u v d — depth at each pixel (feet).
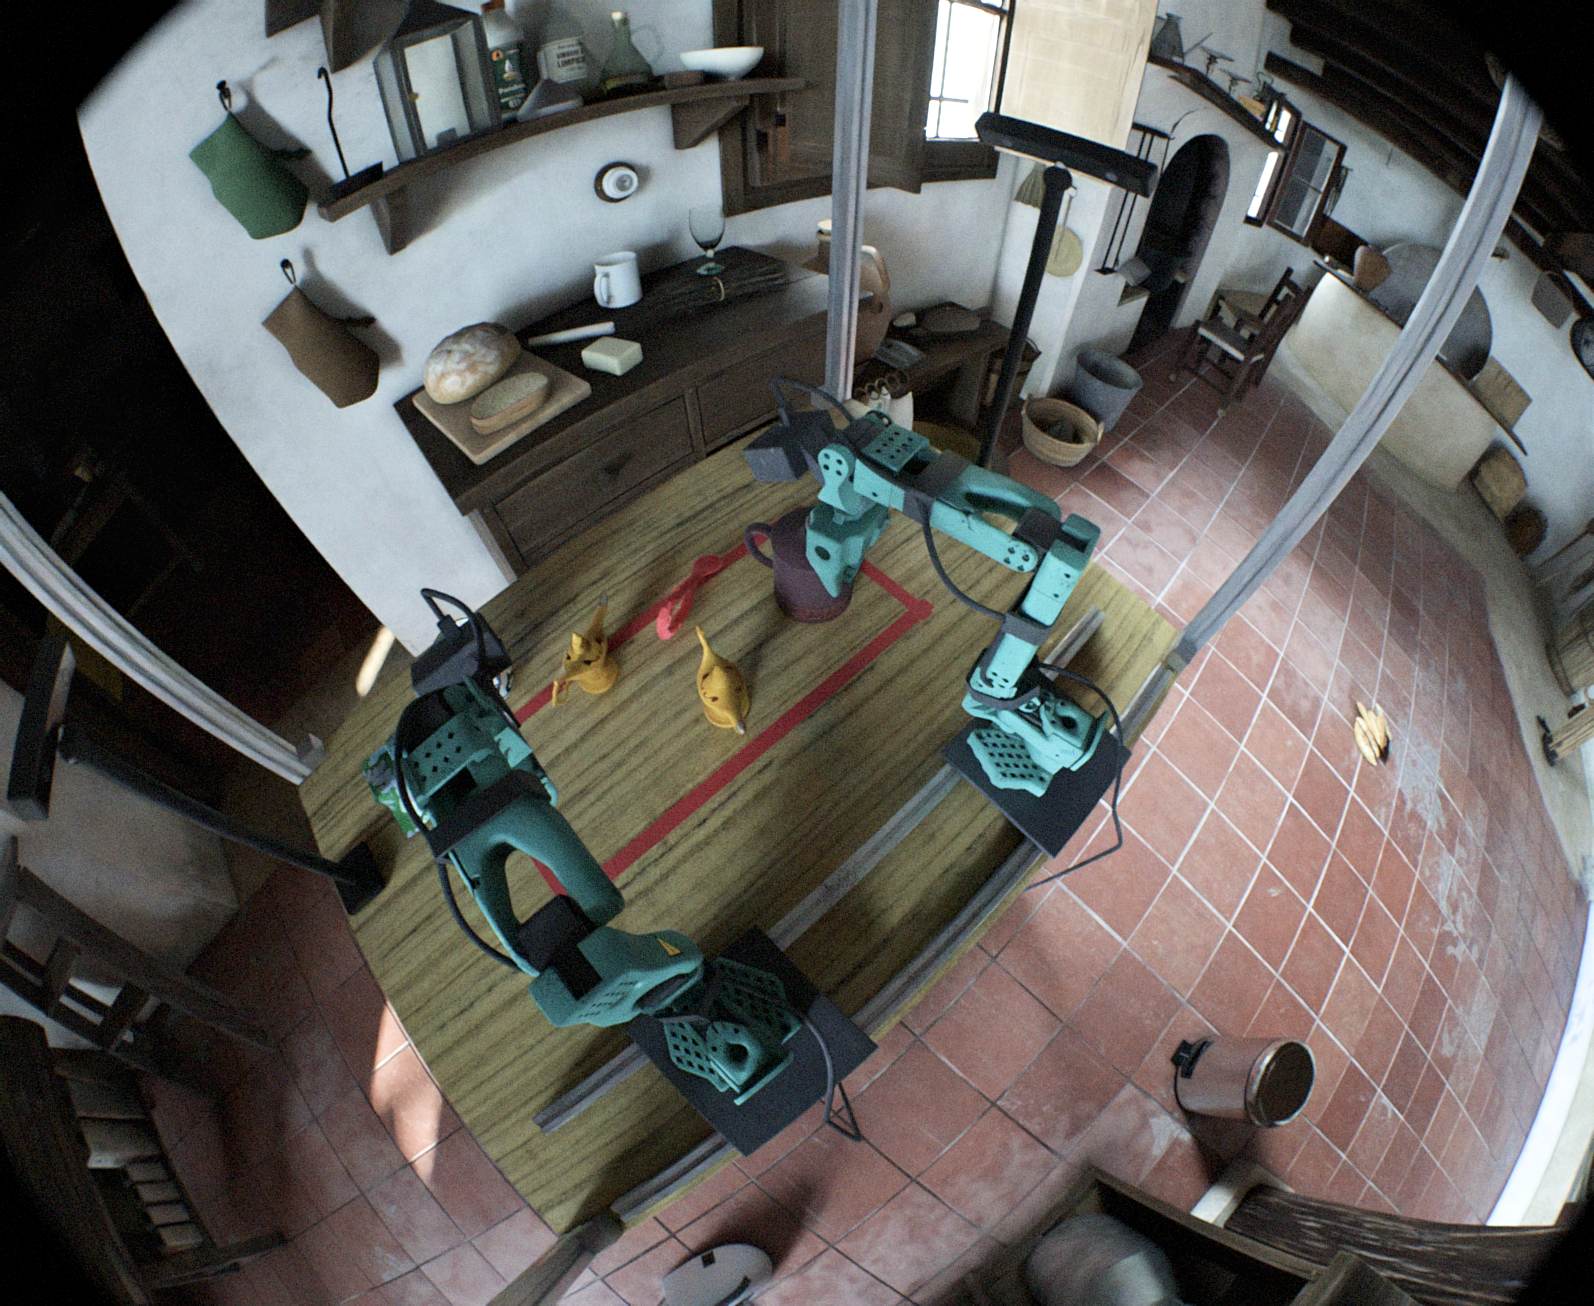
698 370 2.686
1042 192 4.516
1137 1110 3.249
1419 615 5.744
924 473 1.153
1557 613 6.042
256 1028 3.014
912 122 2.122
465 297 2.528
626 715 1.873
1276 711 4.906
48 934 1.418
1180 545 5.932
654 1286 2.589
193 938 3.207
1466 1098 2.369
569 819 1.703
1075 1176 3.029
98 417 3.828
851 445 1.160
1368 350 7.312
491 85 1.220
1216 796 4.495
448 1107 3.166
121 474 3.626
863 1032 1.359
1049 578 1.096
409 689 1.904
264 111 0.737
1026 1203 2.953
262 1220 2.030
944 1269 2.709
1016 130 1.034
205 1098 2.554
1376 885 3.933
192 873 3.205
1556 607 6.084
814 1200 3.041
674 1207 2.968
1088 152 0.964
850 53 1.136
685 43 1.911
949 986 3.828
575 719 1.863
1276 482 6.794
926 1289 2.615
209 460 7.260
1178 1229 2.049
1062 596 1.110
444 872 0.791
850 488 1.288
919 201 4.269
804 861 1.664
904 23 1.558
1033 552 1.089
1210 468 6.745
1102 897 4.112
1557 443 5.023
